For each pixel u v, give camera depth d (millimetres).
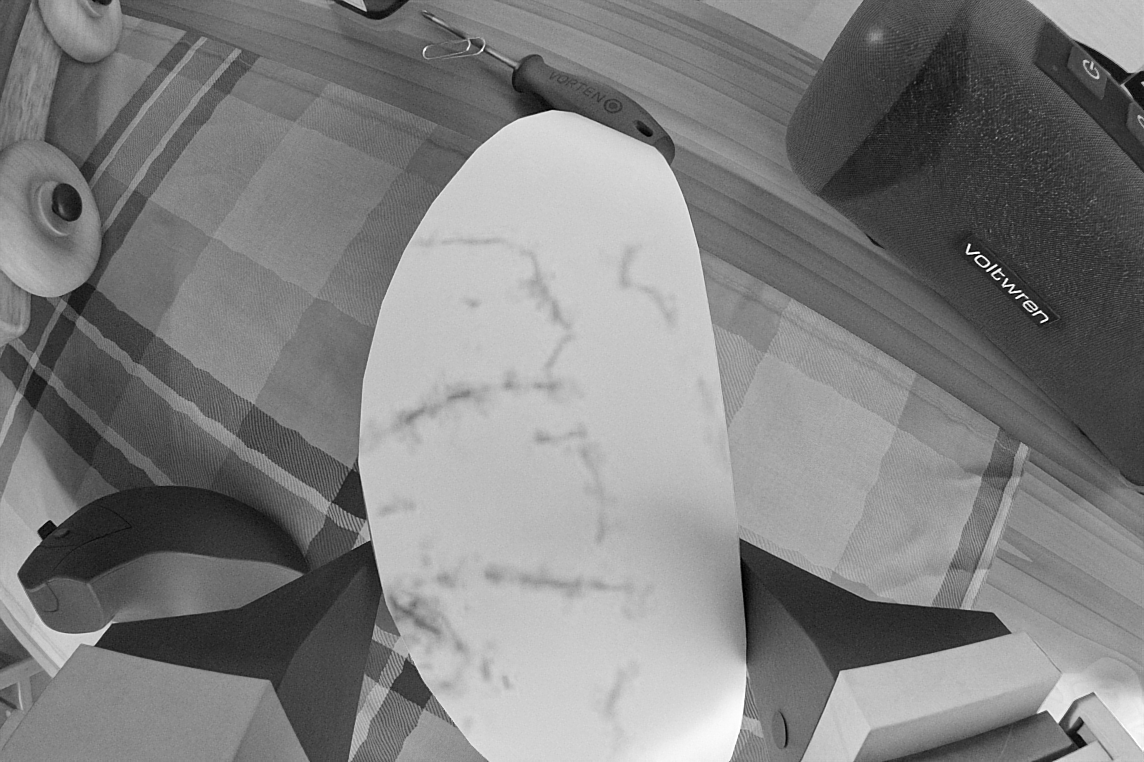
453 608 109
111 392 191
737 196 220
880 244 203
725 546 114
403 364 118
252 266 204
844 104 155
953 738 65
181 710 58
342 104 220
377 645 180
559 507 114
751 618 109
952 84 130
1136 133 119
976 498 200
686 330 122
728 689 109
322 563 185
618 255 125
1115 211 122
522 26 232
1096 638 190
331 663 88
